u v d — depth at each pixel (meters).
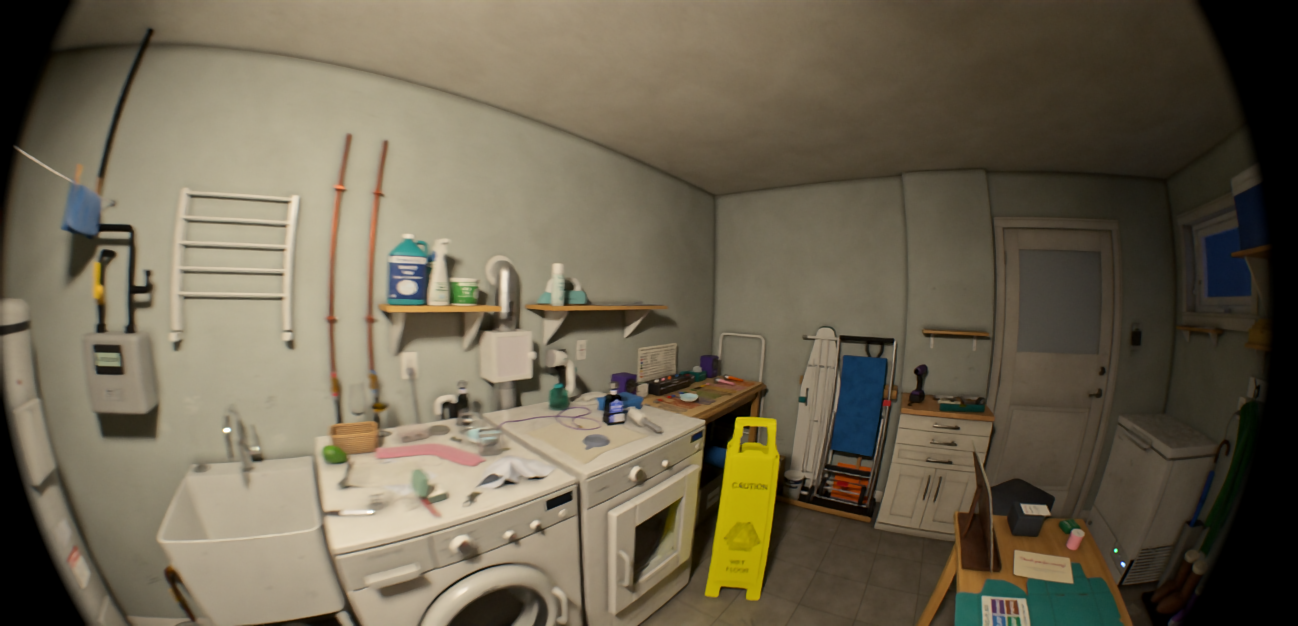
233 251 0.782
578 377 2.045
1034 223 1.442
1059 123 0.853
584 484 1.012
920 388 1.822
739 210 3.007
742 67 1.229
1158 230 0.661
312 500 0.882
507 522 0.801
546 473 0.986
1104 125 0.644
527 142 1.735
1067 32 0.400
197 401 0.647
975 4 0.547
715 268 3.167
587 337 2.091
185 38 0.397
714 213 3.159
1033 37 0.524
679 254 2.759
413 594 0.587
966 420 1.466
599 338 2.162
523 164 1.728
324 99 0.976
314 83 0.928
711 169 2.475
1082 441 1.095
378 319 1.240
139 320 0.466
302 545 0.575
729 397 2.245
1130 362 0.867
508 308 1.586
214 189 0.693
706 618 1.281
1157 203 0.640
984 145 1.355
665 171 2.573
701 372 2.708
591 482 1.023
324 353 1.068
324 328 1.071
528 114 1.680
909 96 1.170
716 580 1.443
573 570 0.966
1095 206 1.079
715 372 2.852
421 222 1.364
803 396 2.563
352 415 1.140
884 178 2.191
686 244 2.829
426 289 1.346
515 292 1.625
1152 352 0.715
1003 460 1.524
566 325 1.975
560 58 1.213
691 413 1.926
